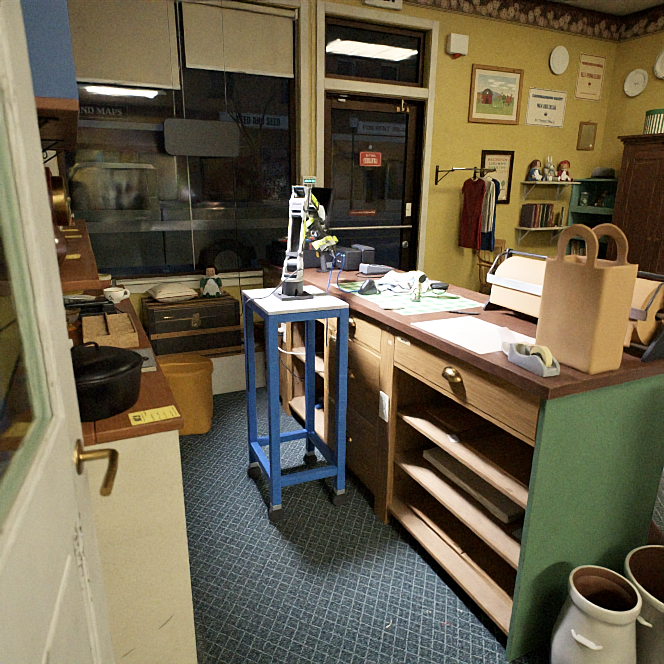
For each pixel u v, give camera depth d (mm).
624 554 1760
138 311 3645
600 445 1525
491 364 1510
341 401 2232
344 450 2310
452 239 4672
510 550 1655
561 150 4953
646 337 1565
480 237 4349
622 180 4454
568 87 4785
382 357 2122
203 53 3428
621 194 4476
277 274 3172
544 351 1403
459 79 4265
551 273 1488
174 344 3320
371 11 3782
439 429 1981
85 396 1181
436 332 1798
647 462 1665
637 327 1533
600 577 1499
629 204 4429
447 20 4078
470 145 4485
